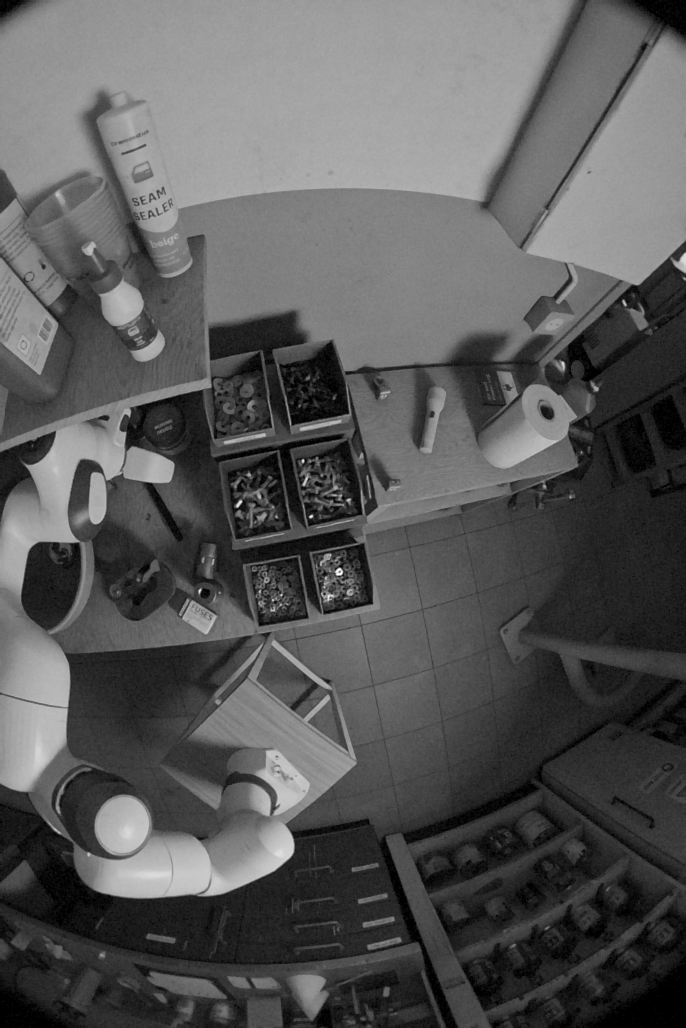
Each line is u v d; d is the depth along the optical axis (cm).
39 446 30.9
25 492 34.2
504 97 16.9
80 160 17.7
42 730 21.5
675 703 132.1
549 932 39.0
